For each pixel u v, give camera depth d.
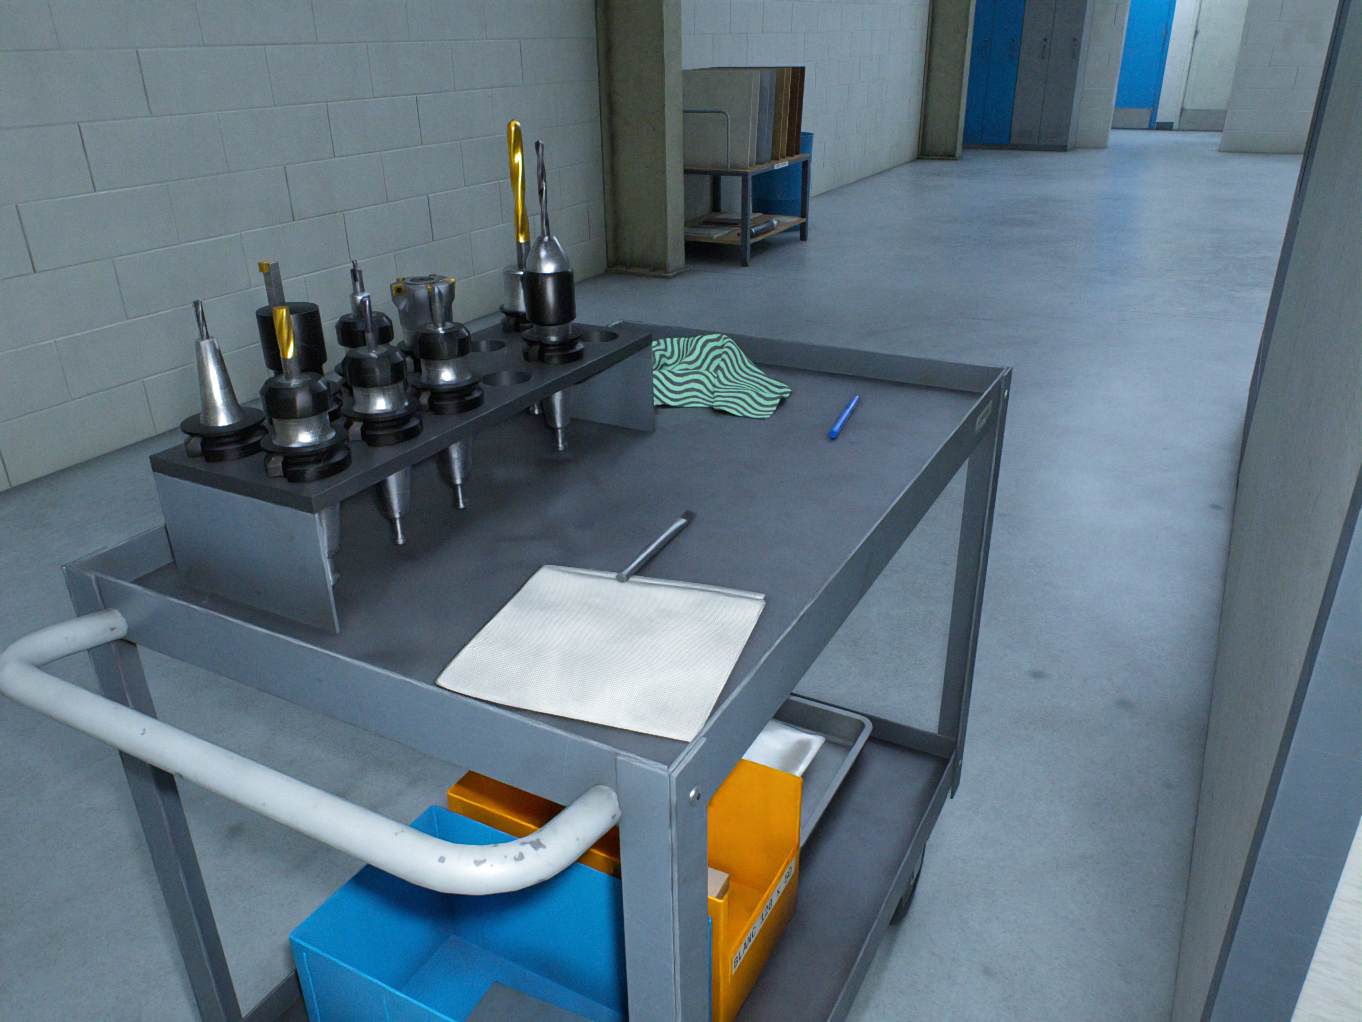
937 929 1.522
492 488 1.030
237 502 0.779
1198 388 3.748
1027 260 5.855
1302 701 0.715
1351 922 0.759
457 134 4.526
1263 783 0.856
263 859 1.679
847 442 1.126
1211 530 2.699
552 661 0.729
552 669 0.720
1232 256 5.845
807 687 2.089
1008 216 7.225
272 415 0.745
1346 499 0.737
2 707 2.080
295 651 0.712
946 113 10.311
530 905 1.122
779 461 1.080
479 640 0.759
